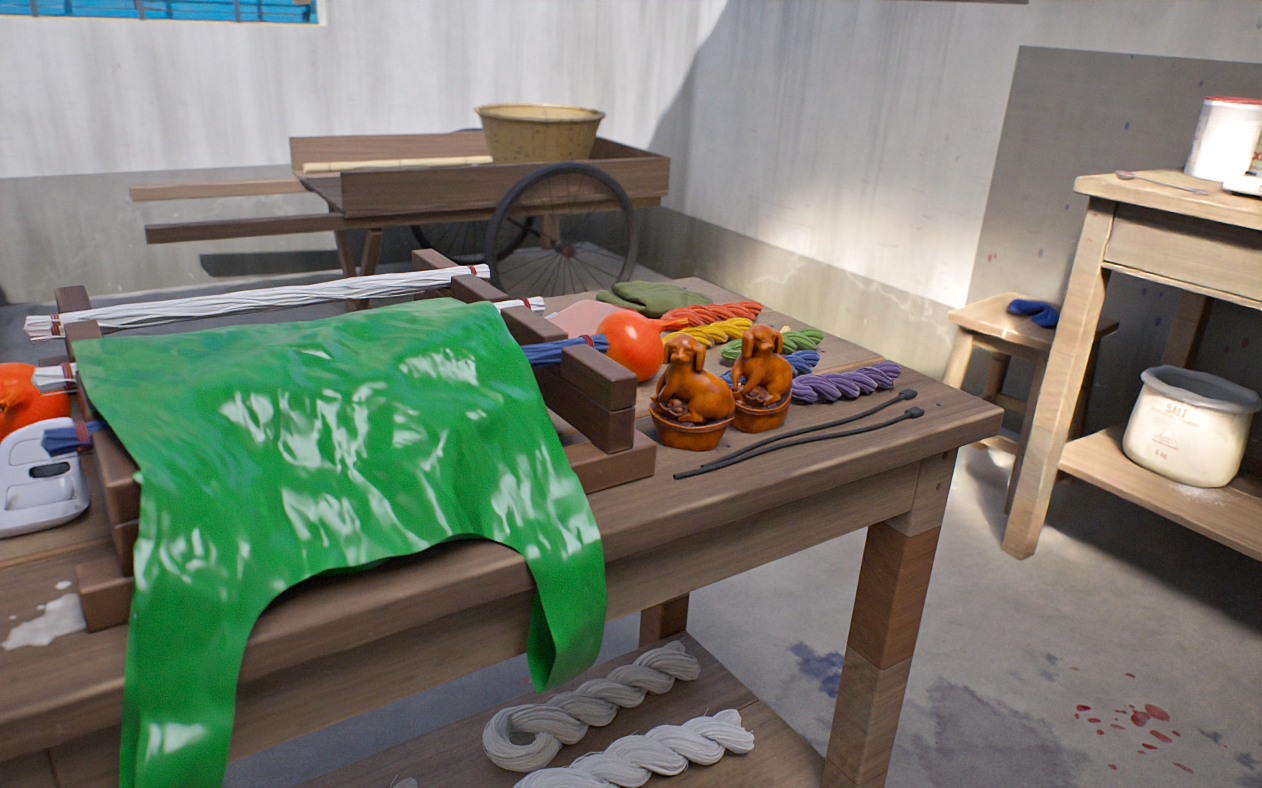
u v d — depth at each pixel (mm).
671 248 3919
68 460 609
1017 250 2547
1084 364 1864
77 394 735
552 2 3946
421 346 674
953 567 1991
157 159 3326
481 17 3798
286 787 1358
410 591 572
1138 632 1810
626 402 679
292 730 593
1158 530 2182
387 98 3705
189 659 500
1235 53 2016
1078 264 1791
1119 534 2156
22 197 3140
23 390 676
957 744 1507
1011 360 2626
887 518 894
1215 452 1829
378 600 561
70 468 611
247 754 581
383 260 3944
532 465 655
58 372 633
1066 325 1835
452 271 901
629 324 863
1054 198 2429
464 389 661
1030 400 2125
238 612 513
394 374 651
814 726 1528
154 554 495
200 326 3137
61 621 528
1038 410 1922
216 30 3282
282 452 593
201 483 534
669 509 679
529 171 3049
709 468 734
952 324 2774
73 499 612
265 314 3282
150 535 497
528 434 662
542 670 656
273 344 655
